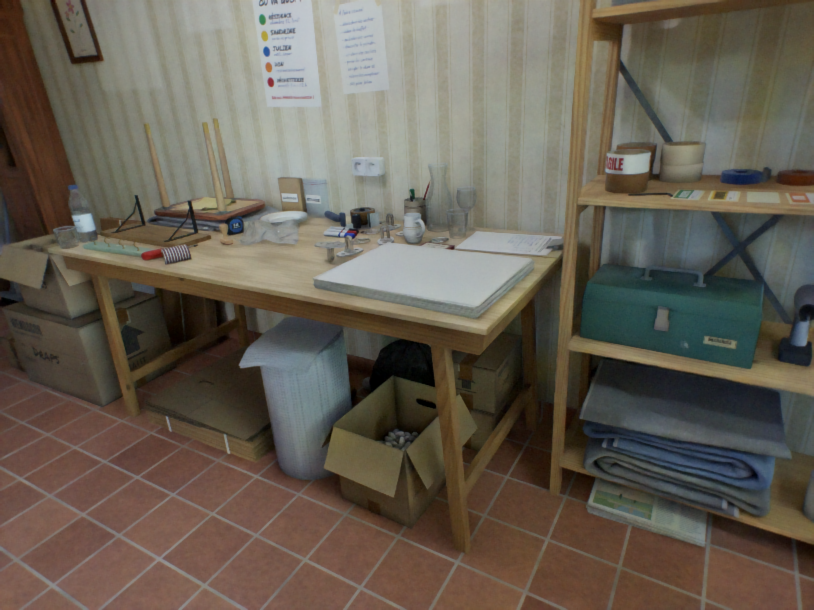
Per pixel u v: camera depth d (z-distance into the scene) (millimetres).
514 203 1905
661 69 1541
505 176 1886
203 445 2139
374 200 2209
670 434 1463
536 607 1411
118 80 2749
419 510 1701
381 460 1592
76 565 1639
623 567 1507
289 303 1534
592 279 1533
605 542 1588
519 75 1741
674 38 1501
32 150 3024
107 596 1531
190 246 1956
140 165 2912
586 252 1837
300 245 1908
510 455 1966
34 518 1835
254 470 1979
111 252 1964
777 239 1548
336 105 2137
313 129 2237
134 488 1935
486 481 1848
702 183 1439
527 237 1805
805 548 1540
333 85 2111
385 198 2178
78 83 2922
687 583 1454
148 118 2739
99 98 2879
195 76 2469
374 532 1672
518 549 1581
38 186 3075
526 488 1807
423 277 1432
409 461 1589
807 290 1331
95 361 2385
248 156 2482
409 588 1484
